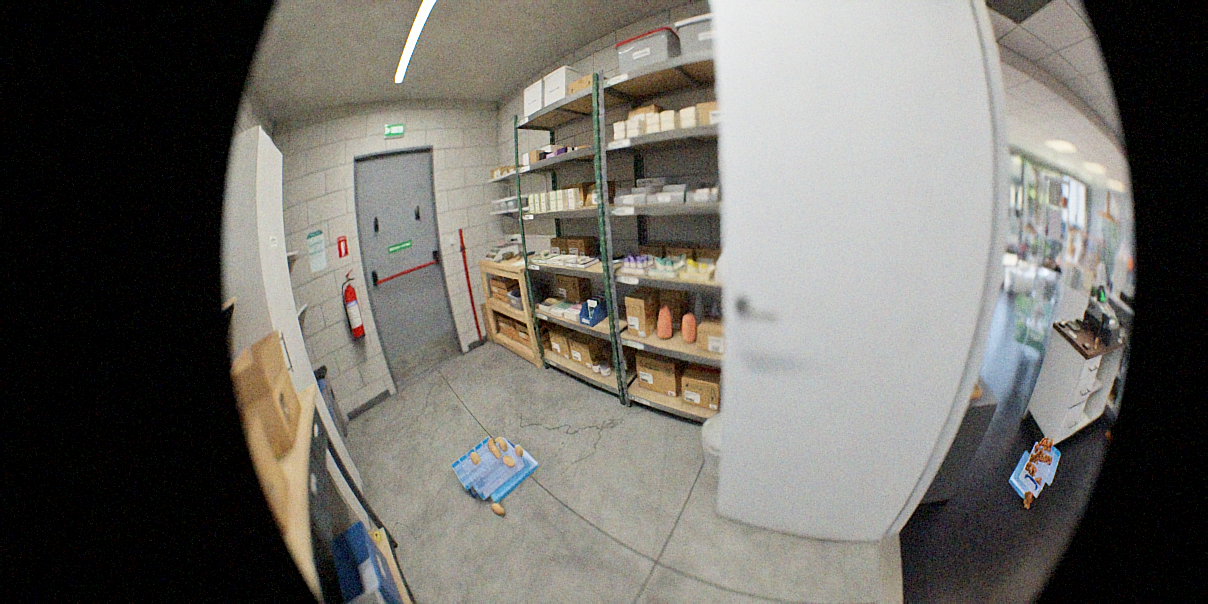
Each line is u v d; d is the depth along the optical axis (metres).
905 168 0.529
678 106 1.757
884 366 0.643
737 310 0.784
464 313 2.471
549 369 2.330
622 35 1.808
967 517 0.483
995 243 0.418
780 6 0.583
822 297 0.709
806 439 0.806
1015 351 1.211
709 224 1.841
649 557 0.900
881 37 0.474
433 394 1.713
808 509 0.850
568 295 2.348
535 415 1.757
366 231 1.355
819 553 0.784
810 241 0.698
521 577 0.683
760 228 0.759
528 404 1.860
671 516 1.111
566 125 2.202
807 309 0.736
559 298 2.340
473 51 1.456
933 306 0.542
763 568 0.796
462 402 1.727
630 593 0.728
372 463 0.775
